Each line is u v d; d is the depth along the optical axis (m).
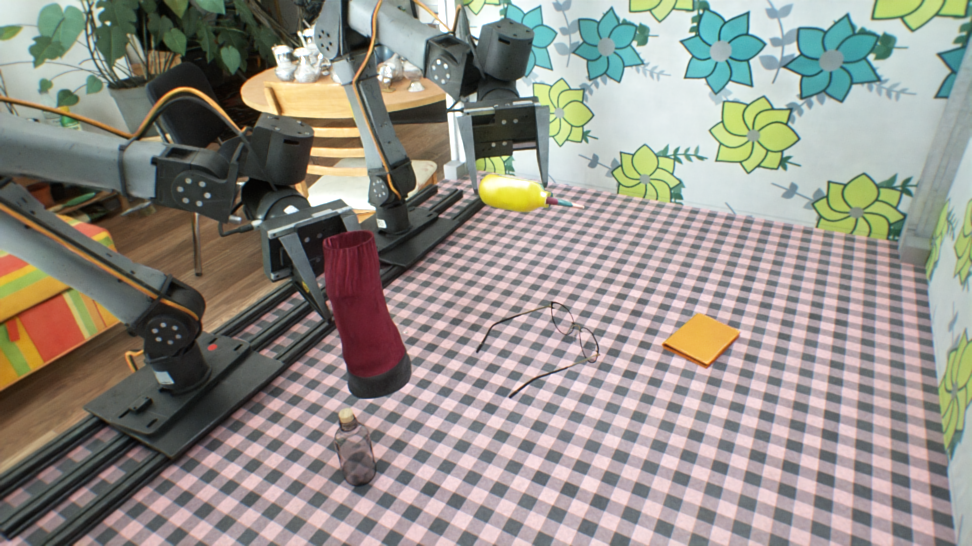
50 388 2.055
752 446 0.718
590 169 1.344
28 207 0.671
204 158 0.669
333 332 0.953
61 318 2.026
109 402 0.801
